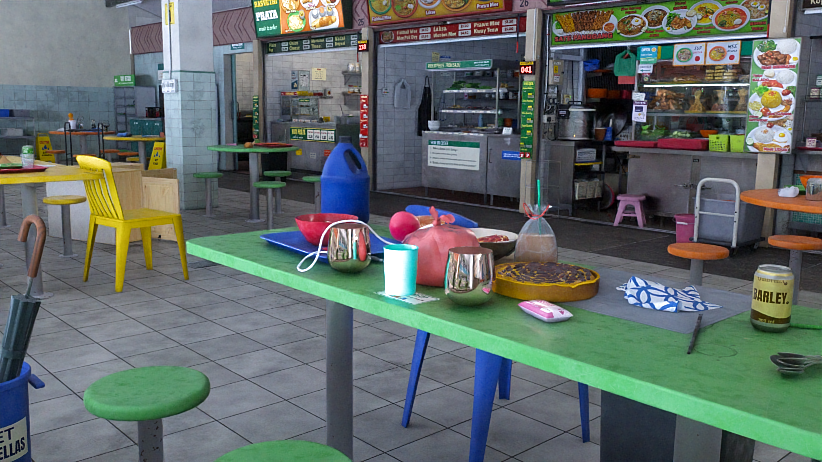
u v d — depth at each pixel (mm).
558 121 8446
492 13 8497
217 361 3369
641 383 1092
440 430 2677
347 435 2215
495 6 8281
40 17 14595
